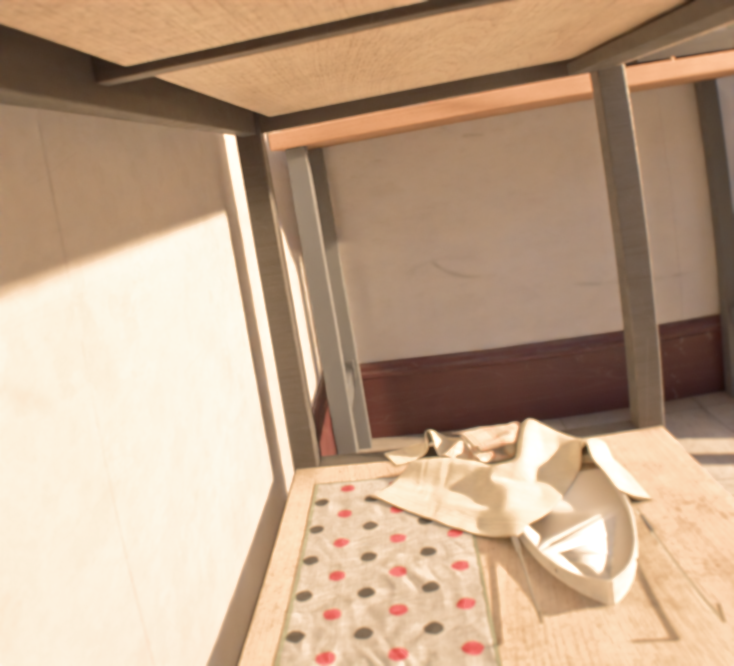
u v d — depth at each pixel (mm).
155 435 536
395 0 324
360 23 352
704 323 1382
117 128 560
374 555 661
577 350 1434
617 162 784
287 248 1330
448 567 615
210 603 592
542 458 772
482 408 1487
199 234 745
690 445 1192
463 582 587
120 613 426
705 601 482
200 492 617
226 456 713
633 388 815
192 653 529
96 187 501
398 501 755
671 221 1390
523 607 533
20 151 404
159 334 579
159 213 627
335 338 1165
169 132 698
